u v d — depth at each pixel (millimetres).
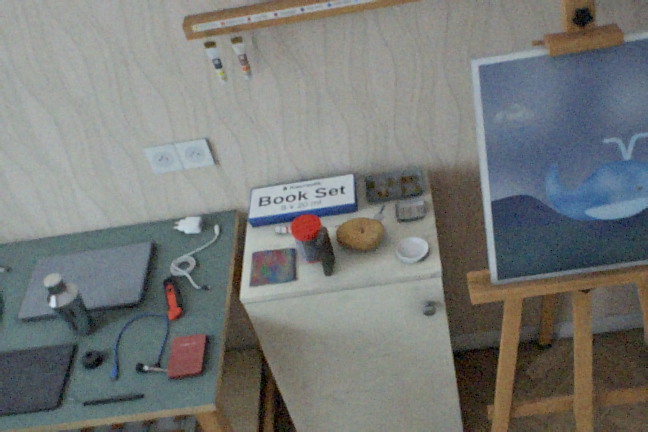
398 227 1982
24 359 1926
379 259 1917
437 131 2056
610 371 2551
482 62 1441
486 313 2587
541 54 1433
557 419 2465
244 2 1781
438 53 1892
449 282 2473
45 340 1971
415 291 1910
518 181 1579
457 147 2096
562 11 1433
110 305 1993
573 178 1576
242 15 1756
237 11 1772
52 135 2020
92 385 1848
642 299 1817
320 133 2047
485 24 1842
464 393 2585
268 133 2041
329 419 2293
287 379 2146
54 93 1932
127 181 2137
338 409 2258
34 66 1877
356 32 1844
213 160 2087
